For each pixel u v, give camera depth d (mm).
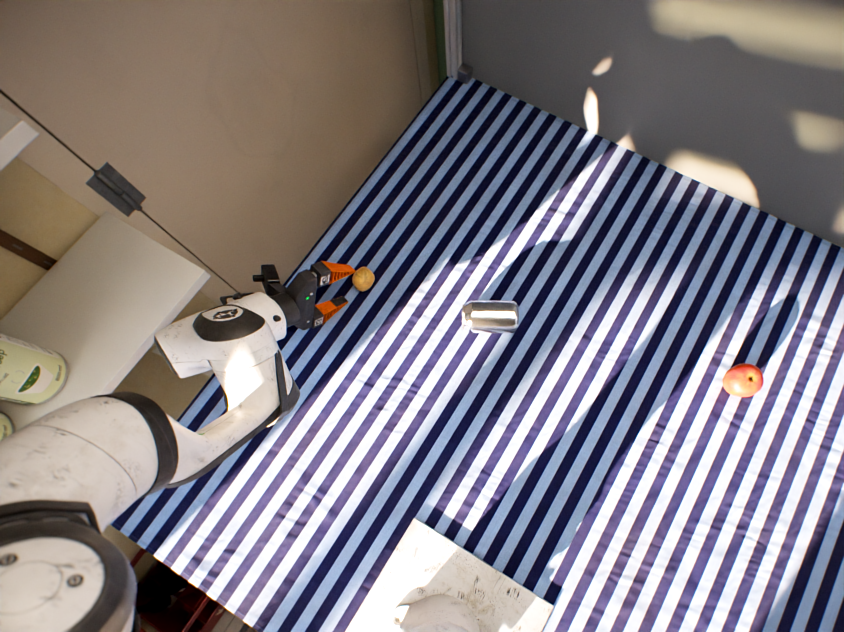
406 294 845
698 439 768
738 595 701
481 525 731
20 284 696
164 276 708
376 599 693
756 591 702
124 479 356
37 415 647
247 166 963
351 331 824
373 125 1281
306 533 728
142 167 768
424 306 838
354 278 806
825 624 689
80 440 336
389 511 737
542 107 957
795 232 878
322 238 878
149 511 738
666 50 729
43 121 617
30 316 690
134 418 377
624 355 810
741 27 649
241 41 806
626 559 716
